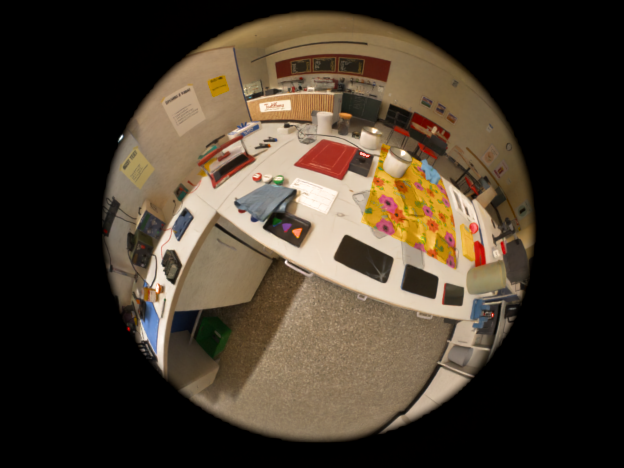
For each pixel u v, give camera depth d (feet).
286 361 2.166
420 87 4.218
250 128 1.866
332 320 2.851
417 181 1.343
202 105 0.925
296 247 0.919
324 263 0.886
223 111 1.442
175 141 0.900
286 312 2.934
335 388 1.626
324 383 1.760
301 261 0.890
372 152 1.582
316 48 3.911
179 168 1.273
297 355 2.299
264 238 0.965
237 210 1.090
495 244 0.710
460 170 7.814
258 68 5.997
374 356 2.187
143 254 0.582
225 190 1.226
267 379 1.704
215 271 1.370
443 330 2.115
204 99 0.860
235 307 2.852
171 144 0.852
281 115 8.296
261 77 7.570
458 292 0.649
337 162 1.364
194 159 1.520
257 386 1.450
